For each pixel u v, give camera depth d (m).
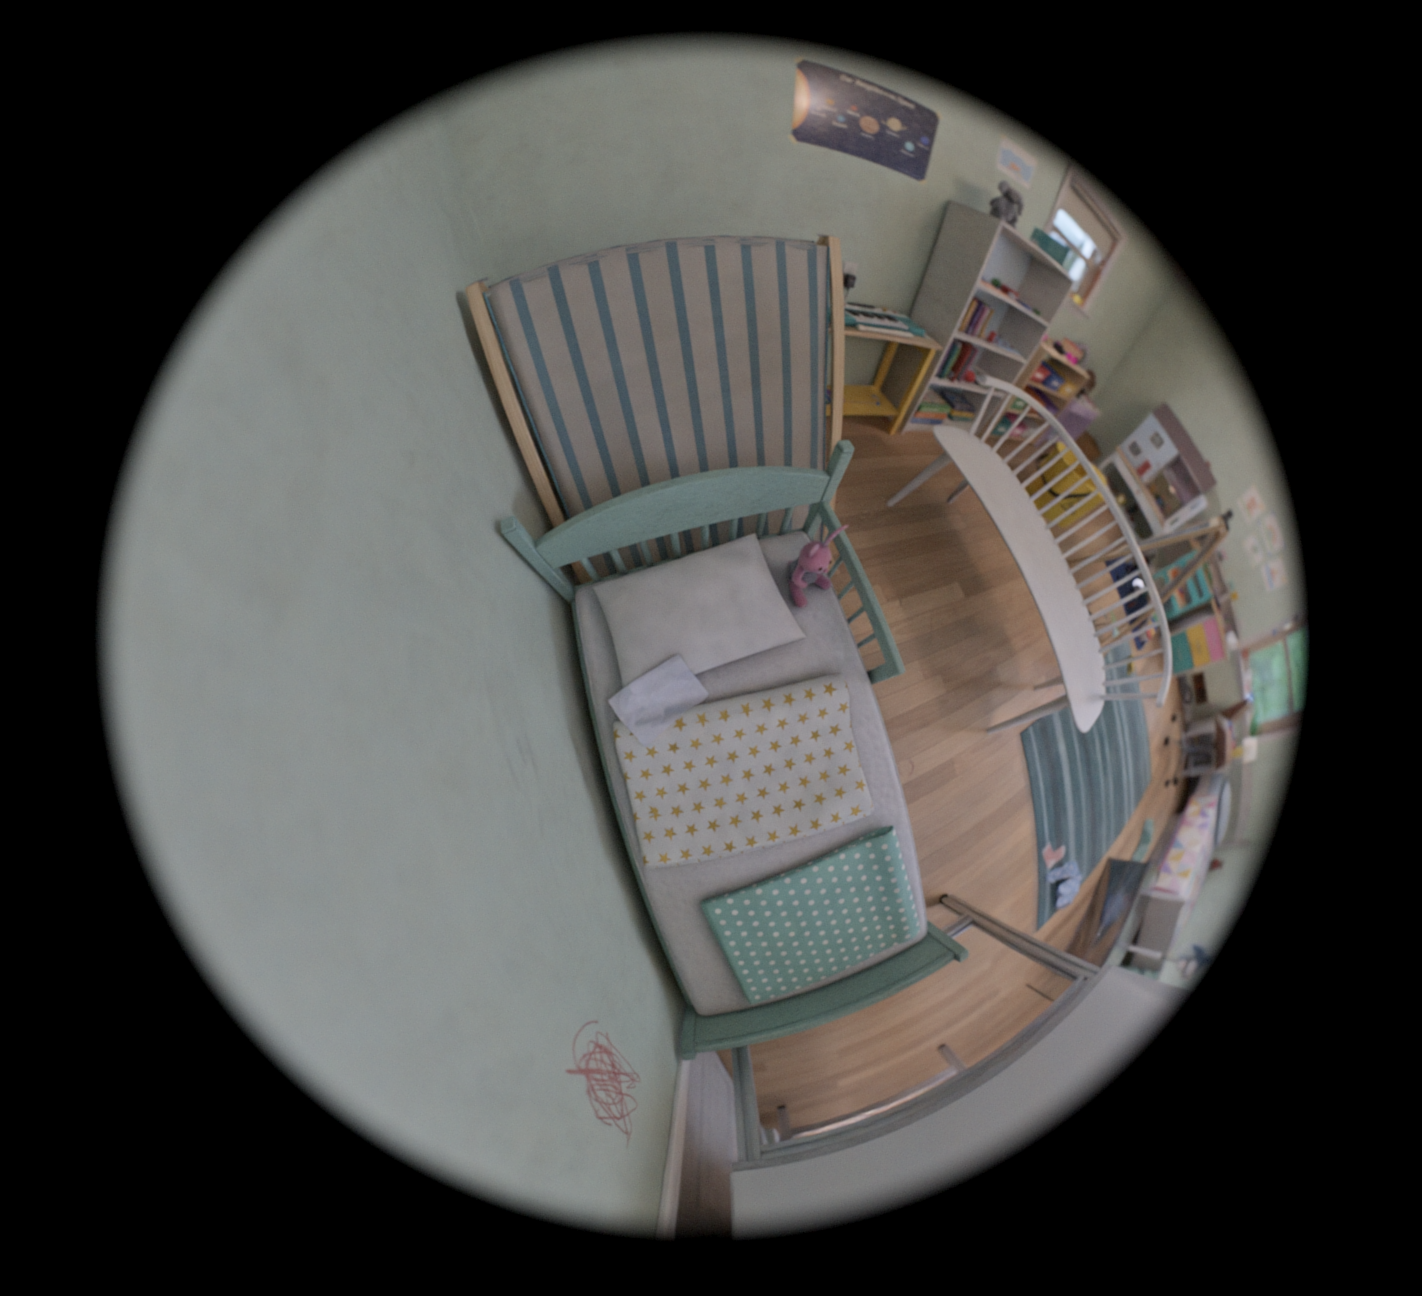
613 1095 0.170
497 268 0.525
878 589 1.202
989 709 1.045
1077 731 0.966
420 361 0.309
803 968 0.543
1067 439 0.608
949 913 0.806
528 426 0.886
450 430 0.430
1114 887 0.521
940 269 0.614
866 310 0.857
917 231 0.496
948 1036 0.529
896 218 0.463
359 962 0.079
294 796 0.105
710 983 0.557
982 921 0.578
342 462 0.194
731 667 0.796
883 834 0.640
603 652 0.817
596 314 0.518
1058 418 1.211
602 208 0.441
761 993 0.521
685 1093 0.275
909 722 1.052
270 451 0.093
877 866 0.610
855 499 1.330
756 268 0.482
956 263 0.524
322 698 0.163
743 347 0.663
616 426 0.762
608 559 1.053
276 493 0.112
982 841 0.888
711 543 1.107
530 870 0.385
